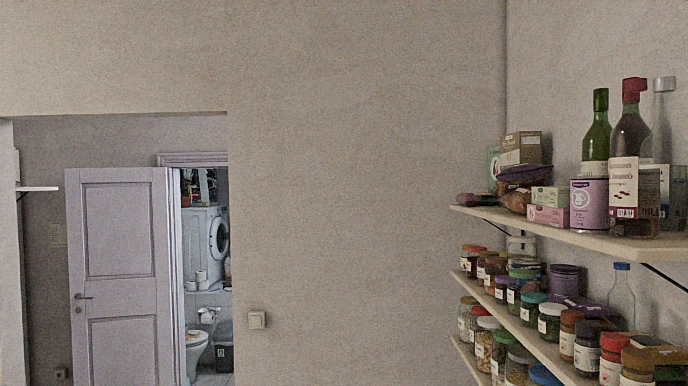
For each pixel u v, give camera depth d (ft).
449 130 5.701
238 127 5.779
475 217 5.740
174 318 10.542
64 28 5.789
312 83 5.726
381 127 5.725
